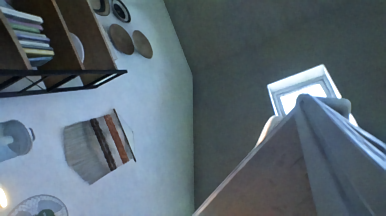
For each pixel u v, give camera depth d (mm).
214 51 3955
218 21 3845
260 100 3079
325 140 198
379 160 134
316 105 309
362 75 2564
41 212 1116
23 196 1297
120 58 2455
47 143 1491
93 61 1781
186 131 3220
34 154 1406
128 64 2544
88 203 1598
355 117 2366
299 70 3017
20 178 1310
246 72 3497
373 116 2295
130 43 2650
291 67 3109
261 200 508
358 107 2404
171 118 2971
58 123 1600
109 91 2138
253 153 475
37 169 1393
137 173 2100
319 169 164
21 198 1288
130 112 2296
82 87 1817
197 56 4079
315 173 165
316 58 2982
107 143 1892
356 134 221
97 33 1721
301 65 3043
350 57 2750
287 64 3172
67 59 1464
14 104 1408
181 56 4002
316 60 2966
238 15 3717
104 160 1807
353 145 150
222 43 3883
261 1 3565
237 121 3088
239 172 475
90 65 1798
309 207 474
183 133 3122
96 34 1726
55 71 1266
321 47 3034
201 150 3142
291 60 3173
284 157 474
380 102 2335
